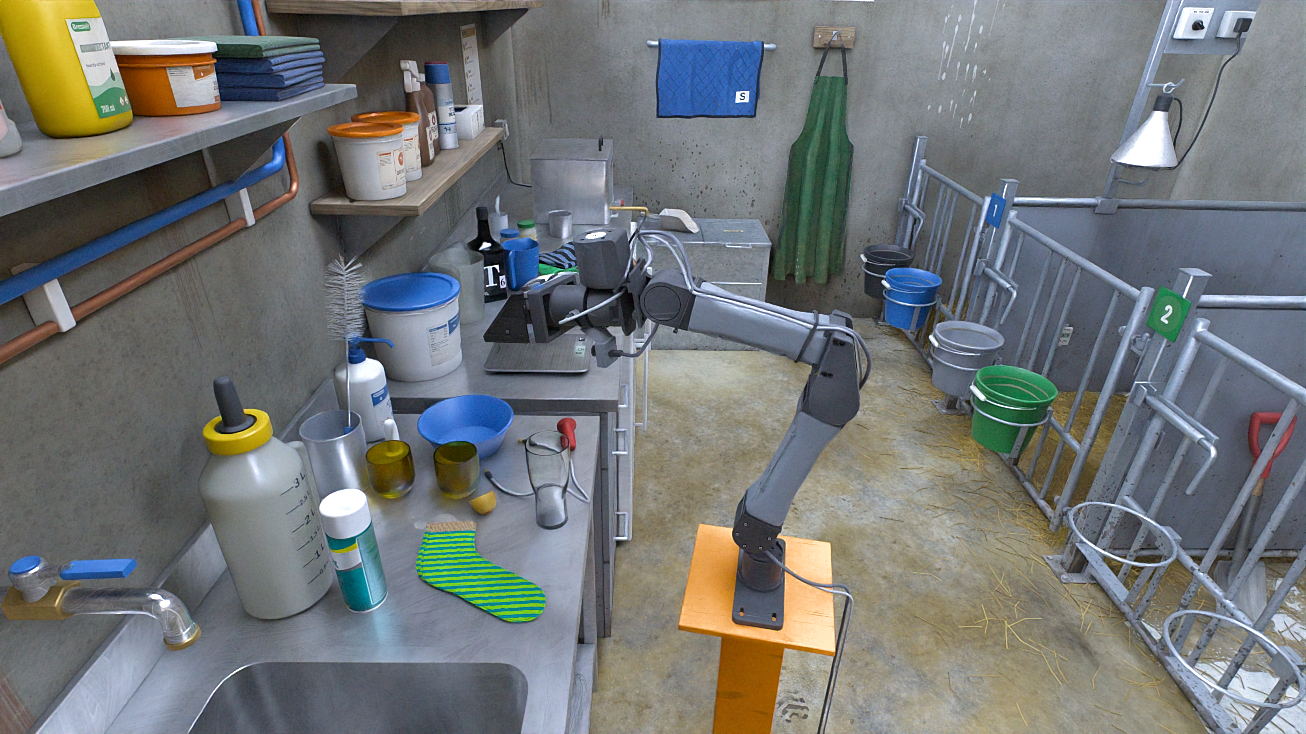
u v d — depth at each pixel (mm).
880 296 3646
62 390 786
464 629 987
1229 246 2876
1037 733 1803
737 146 3677
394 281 1618
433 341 1540
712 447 2928
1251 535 2095
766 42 3436
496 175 3091
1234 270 2928
